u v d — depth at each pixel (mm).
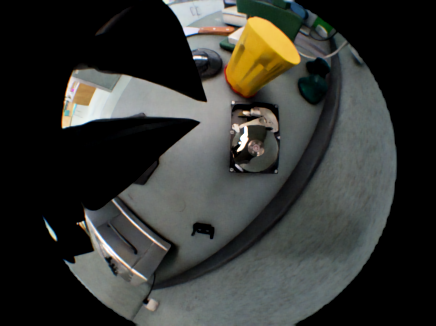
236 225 258
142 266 156
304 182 169
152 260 193
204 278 214
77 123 1618
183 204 268
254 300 66
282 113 214
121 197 303
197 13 342
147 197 282
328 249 54
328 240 63
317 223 100
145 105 252
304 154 210
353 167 75
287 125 216
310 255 72
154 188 275
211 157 246
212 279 188
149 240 248
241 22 142
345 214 60
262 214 233
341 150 111
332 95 147
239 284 122
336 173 109
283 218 179
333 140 140
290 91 202
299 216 144
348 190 72
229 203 253
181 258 303
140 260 169
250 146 209
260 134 206
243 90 189
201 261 293
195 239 280
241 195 247
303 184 169
